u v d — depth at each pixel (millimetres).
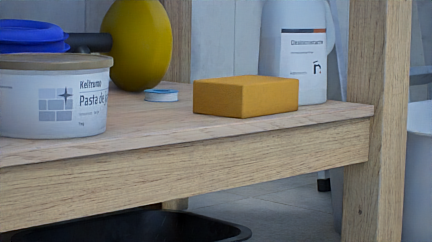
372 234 1477
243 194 1989
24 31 1323
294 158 1338
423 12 2229
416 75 2083
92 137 1087
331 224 1745
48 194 1036
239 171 1258
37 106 1055
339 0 2301
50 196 1039
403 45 1467
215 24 2001
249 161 1270
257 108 1284
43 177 1029
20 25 1415
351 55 1477
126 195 1119
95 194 1085
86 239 1405
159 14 1526
